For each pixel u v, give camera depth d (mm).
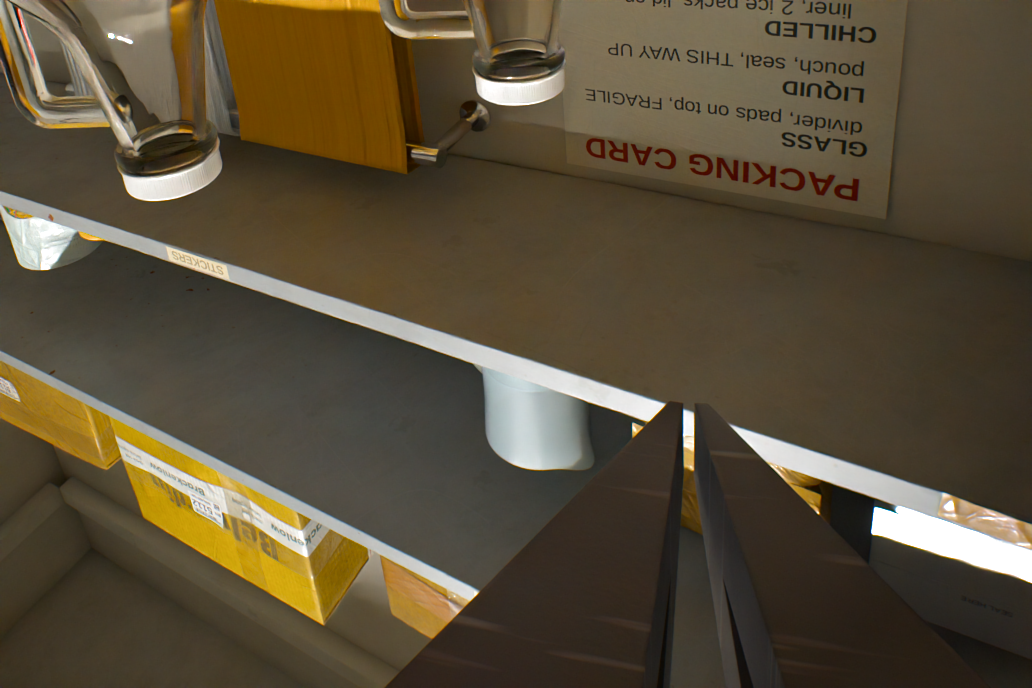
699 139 819
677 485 91
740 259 750
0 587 2027
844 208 767
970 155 696
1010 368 598
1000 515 503
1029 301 655
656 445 89
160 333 1276
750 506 79
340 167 1010
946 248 725
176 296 1358
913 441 554
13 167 1138
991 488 516
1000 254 713
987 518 509
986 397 578
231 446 1051
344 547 1118
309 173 1007
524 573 71
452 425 1033
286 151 1069
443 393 1084
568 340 685
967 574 672
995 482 519
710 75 788
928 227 737
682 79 805
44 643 2017
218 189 1001
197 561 1845
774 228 784
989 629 681
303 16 892
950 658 61
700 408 96
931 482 525
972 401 577
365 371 1140
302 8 888
